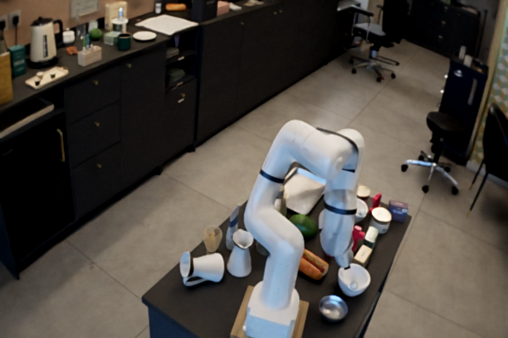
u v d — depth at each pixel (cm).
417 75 563.8
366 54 597.2
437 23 655.4
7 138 184.9
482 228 306.4
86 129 232.2
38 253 233.9
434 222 306.2
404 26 699.9
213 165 330.6
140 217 274.7
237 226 138.8
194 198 297.0
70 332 198.0
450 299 245.0
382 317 231.4
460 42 644.6
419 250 279.7
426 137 415.6
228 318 119.4
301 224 145.9
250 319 110.3
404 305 239.5
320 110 428.0
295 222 146.6
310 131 102.3
